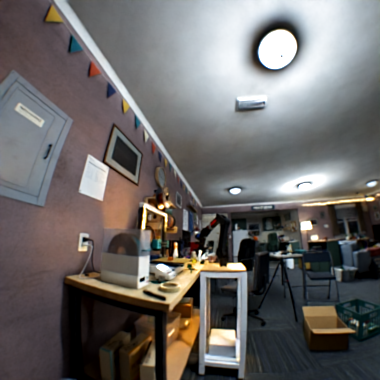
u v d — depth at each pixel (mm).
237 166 2755
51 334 499
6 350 291
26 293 452
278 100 1302
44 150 603
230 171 2967
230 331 998
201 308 905
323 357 683
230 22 708
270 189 3926
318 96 1151
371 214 3905
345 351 650
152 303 508
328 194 4229
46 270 571
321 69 888
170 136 1975
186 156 2470
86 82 835
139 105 1451
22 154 496
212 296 2431
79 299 649
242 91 1262
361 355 545
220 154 2386
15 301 397
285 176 3076
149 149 1824
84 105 844
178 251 1822
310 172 2802
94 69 870
